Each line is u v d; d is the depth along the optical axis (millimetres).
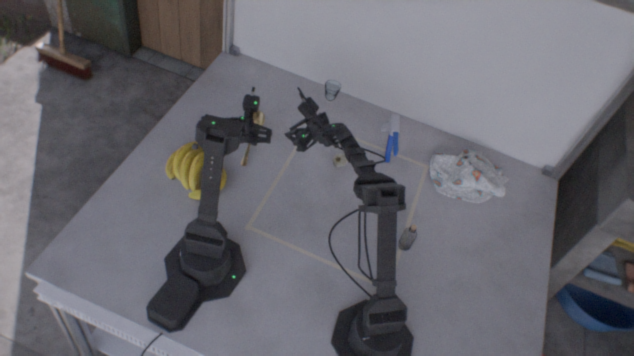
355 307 1350
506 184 1765
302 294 1391
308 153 1715
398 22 1654
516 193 1745
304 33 1816
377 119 1870
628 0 1341
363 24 1705
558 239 2115
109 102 2848
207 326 1297
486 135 1830
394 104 1885
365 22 1697
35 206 2375
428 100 1818
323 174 1668
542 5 1456
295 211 1559
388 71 1796
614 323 2451
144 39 3123
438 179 1716
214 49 2976
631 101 2016
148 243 1417
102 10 2929
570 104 1631
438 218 1627
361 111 1884
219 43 2931
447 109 1815
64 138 2645
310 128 1524
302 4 1738
